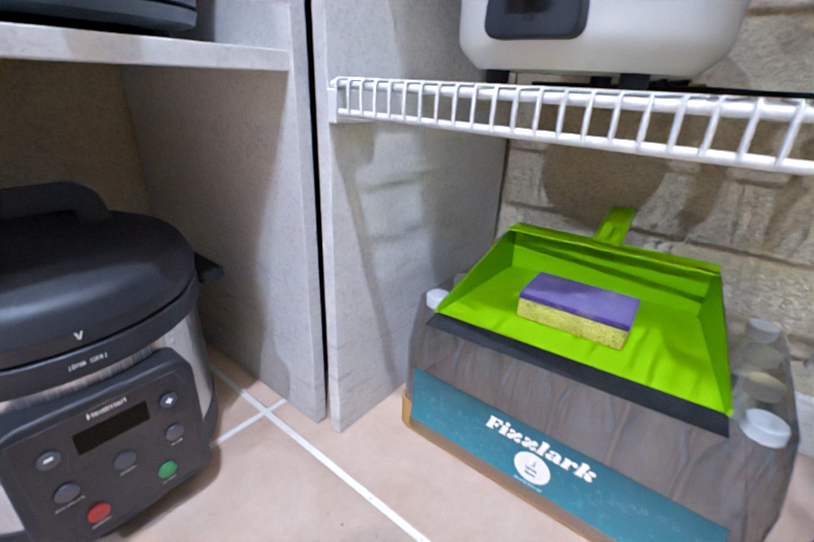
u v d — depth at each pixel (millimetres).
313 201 452
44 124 583
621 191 614
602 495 410
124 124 657
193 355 466
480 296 495
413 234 555
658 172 577
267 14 386
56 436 331
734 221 541
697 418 328
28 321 309
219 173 531
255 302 578
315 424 575
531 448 447
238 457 521
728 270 561
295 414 590
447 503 476
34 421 318
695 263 453
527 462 456
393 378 627
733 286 563
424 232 575
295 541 430
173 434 409
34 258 352
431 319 445
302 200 441
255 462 515
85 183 640
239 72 440
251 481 491
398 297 572
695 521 359
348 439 554
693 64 303
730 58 495
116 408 361
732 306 571
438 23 469
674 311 482
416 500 478
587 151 627
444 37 485
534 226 546
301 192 437
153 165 653
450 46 498
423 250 586
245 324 620
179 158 589
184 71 509
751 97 494
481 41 332
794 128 194
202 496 471
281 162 442
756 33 475
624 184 609
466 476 510
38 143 584
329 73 375
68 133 606
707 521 353
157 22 339
